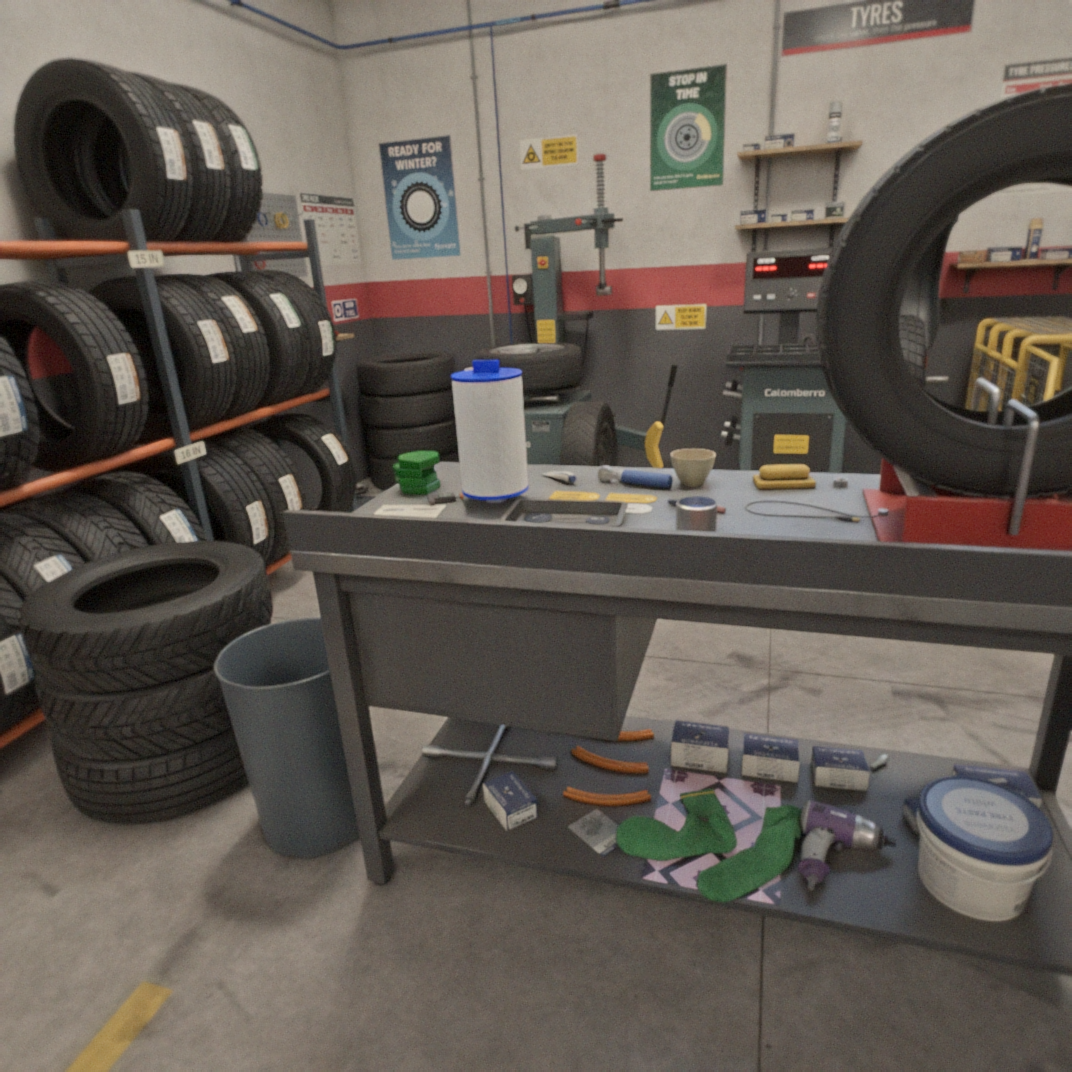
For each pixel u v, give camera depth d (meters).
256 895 1.752
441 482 1.822
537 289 4.486
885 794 1.716
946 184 1.115
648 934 1.594
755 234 4.228
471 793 1.762
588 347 4.755
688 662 2.634
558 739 1.979
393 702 1.581
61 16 2.831
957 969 1.479
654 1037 1.384
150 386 3.127
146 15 3.202
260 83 3.916
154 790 1.954
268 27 3.951
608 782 1.807
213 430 2.998
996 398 1.316
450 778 1.853
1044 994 1.421
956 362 4.167
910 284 4.042
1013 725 2.199
